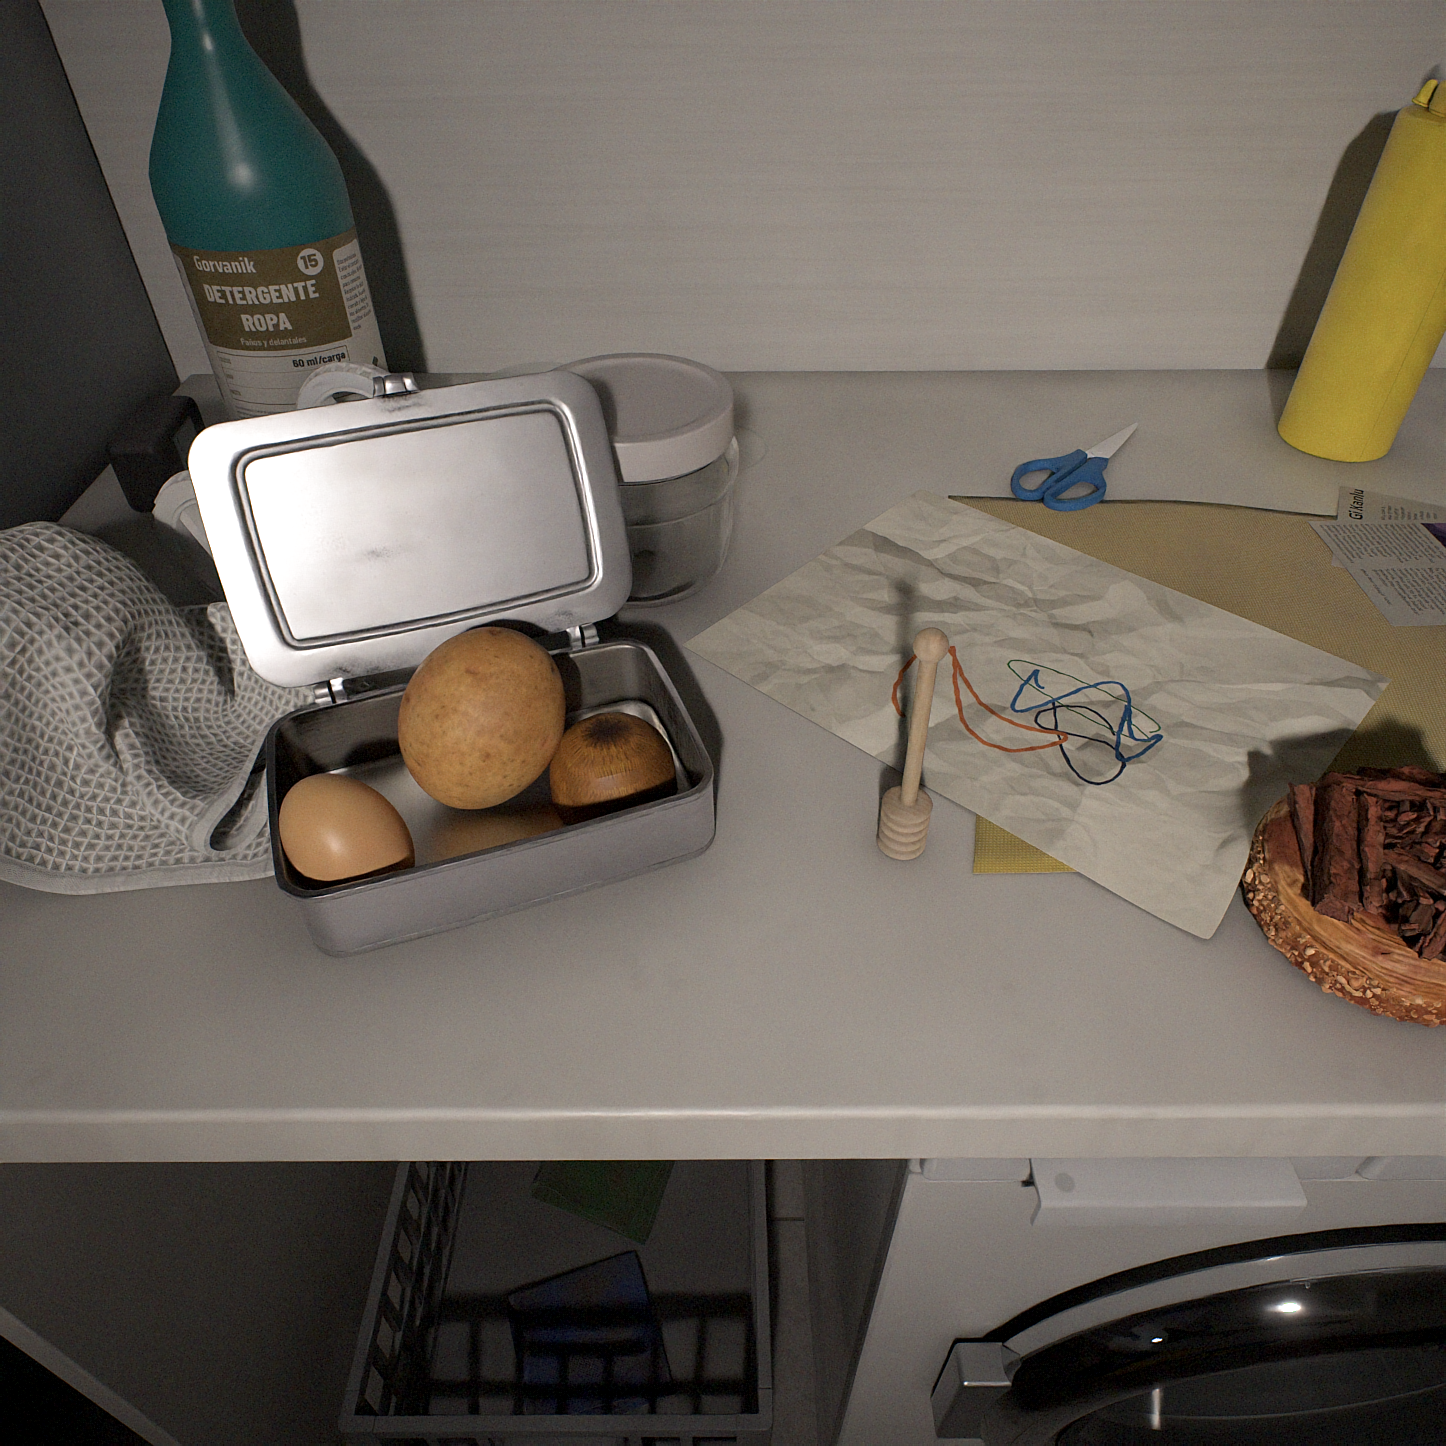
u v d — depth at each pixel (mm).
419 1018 371
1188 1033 365
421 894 381
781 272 740
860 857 426
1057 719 486
